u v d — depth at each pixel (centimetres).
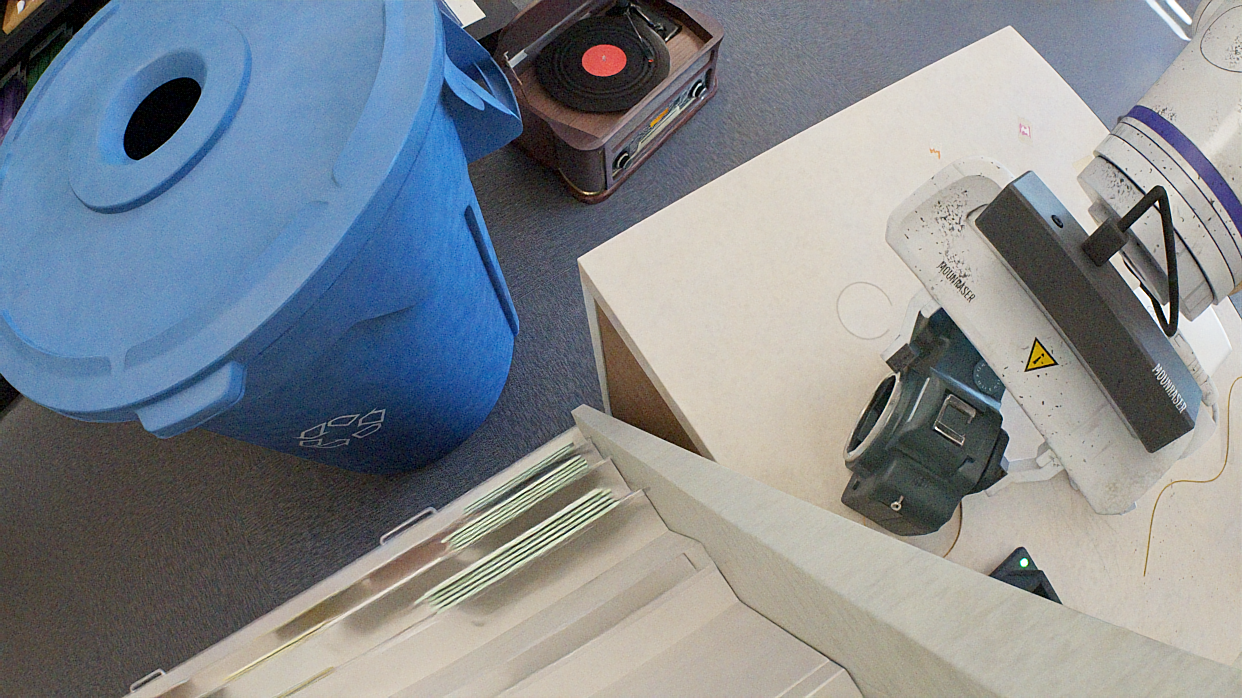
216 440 132.8
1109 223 19.7
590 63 138.9
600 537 42.4
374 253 60.4
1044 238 21.3
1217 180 18.6
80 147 55.4
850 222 44.0
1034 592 32.3
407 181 57.2
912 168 45.5
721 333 41.6
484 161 153.5
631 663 27.8
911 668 10.1
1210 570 34.7
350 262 54.4
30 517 125.7
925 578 10.7
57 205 54.7
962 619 9.0
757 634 22.3
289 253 51.3
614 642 28.0
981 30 168.3
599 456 70.9
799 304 42.2
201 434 133.3
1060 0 175.7
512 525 55.6
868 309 42.0
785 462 39.0
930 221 30.1
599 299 44.3
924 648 9.0
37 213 54.6
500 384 131.0
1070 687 6.2
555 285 142.8
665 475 28.1
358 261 58.4
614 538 42.4
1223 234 19.0
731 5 169.3
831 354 41.1
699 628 28.0
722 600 28.6
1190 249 20.1
